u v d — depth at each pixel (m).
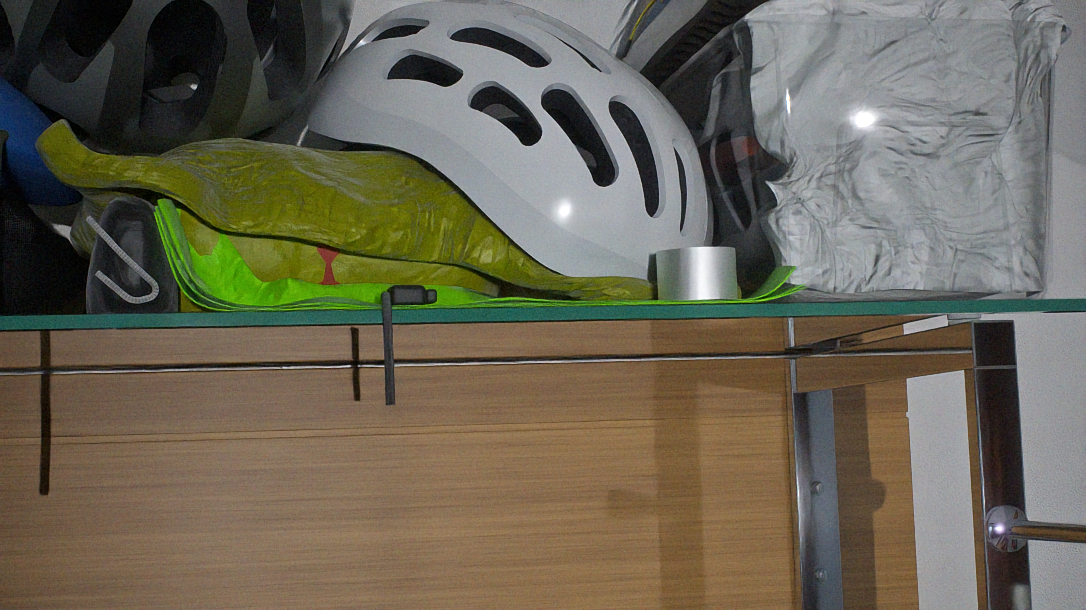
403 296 0.765
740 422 1.059
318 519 0.999
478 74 0.820
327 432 1.007
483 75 0.820
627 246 0.802
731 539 1.049
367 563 1.002
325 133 0.869
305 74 0.812
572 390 1.039
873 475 1.072
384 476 1.010
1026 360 1.128
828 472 1.054
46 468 0.971
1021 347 1.129
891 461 1.076
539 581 1.021
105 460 0.978
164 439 0.987
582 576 1.027
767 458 1.059
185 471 0.987
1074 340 1.137
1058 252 1.142
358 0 1.064
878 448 1.075
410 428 1.017
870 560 1.065
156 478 0.983
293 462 1.000
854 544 1.065
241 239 0.804
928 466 1.105
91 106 0.774
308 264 0.815
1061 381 1.132
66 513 0.970
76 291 0.773
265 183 0.790
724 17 0.898
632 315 0.766
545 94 0.819
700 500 1.048
